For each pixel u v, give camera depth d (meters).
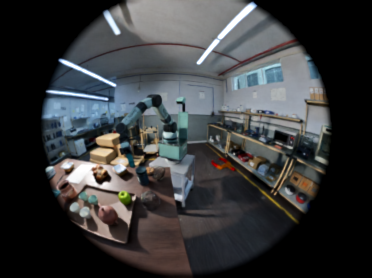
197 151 2.832
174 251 0.131
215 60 2.117
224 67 2.475
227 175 1.603
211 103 3.400
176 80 2.937
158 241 0.167
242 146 2.508
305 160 0.412
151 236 0.184
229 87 2.976
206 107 3.393
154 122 3.112
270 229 0.317
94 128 2.547
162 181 0.567
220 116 3.602
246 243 0.301
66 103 1.167
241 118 2.590
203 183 1.445
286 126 1.106
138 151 2.646
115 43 0.917
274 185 0.843
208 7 0.417
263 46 0.879
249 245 0.263
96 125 2.754
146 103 0.554
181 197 0.924
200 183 1.449
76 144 1.471
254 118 2.053
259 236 0.310
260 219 0.518
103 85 3.008
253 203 0.808
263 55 1.164
